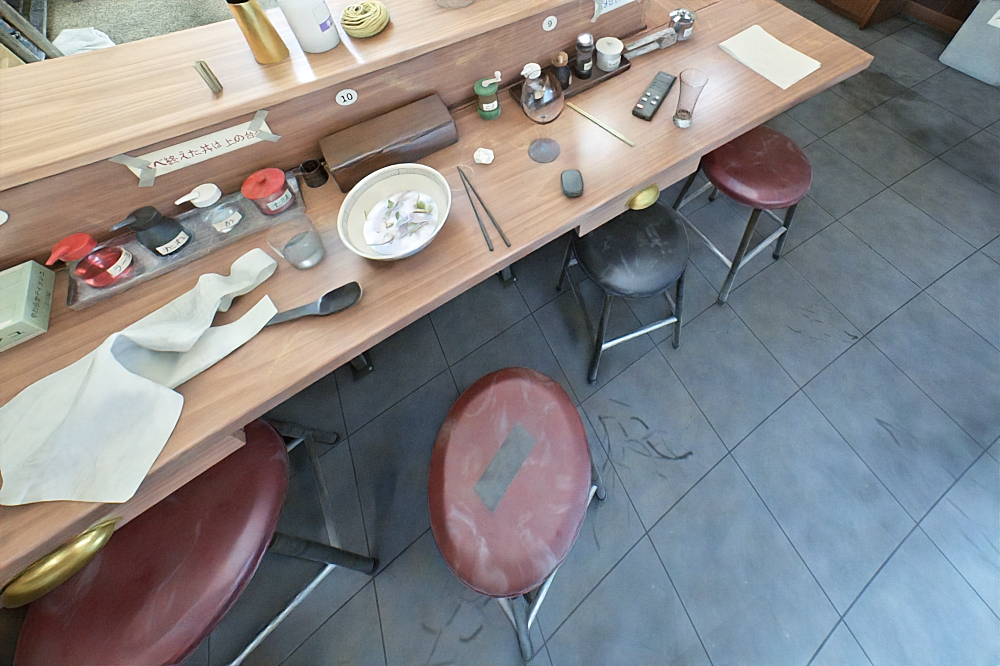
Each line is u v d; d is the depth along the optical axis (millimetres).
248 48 1038
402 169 1006
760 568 1305
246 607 1280
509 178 1084
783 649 1232
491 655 1215
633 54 1367
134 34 2757
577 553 1310
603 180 1080
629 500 1373
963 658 1250
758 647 1231
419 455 1438
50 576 758
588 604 1259
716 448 1449
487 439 989
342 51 1033
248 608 1279
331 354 842
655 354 1607
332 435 1425
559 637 1229
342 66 1000
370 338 862
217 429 783
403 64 1078
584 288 1751
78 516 735
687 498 1378
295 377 821
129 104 925
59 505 743
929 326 1695
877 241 1896
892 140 2237
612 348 1617
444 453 979
